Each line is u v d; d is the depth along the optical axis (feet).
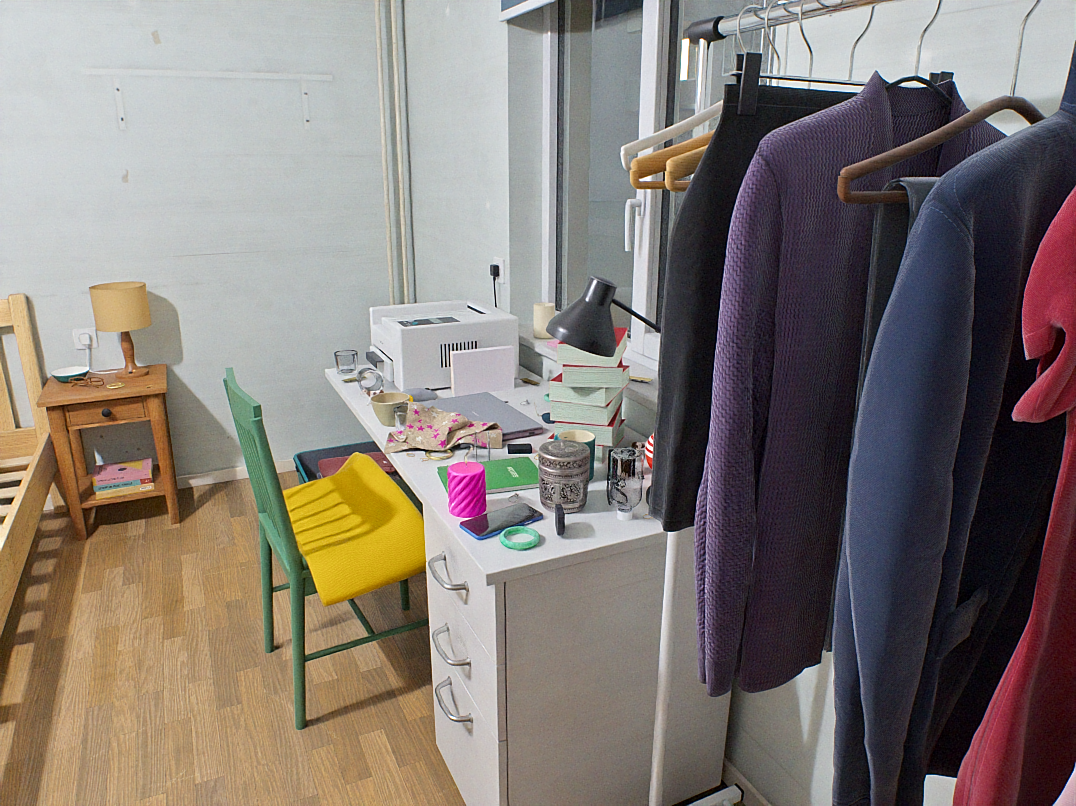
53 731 6.159
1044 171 1.770
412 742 6.133
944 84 2.564
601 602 4.522
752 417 2.493
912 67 3.545
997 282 1.761
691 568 4.774
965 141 2.603
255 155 10.118
